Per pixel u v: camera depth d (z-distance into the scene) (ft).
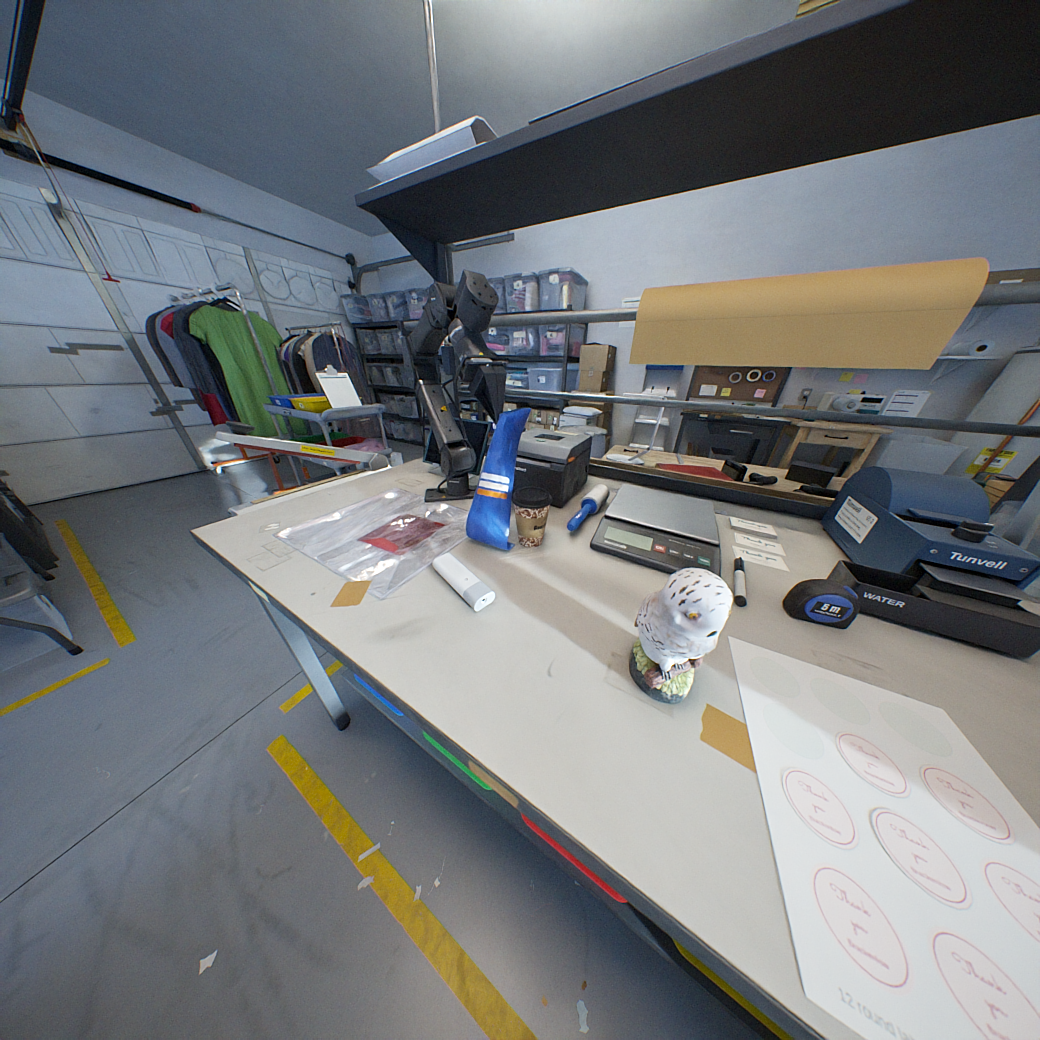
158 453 9.595
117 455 8.892
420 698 1.007
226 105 6.928
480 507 1.776
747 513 2.432
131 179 8.095
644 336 1.785
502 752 0.873
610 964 2.040
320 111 7.011
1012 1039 0.512
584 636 1.261
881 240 6.892
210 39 5.504
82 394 8.129
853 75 1.193
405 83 6.243
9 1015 1.824
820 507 2.322
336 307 13.178
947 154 6.069
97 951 2.028
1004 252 6.195
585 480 2.897
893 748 0.911
